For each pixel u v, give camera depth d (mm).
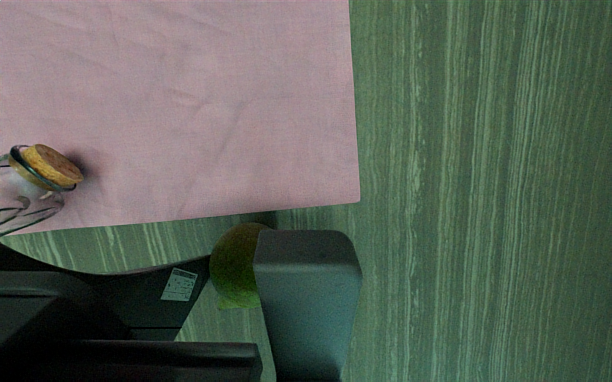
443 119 161
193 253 171
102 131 153
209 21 144
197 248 170
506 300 188
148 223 166
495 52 154
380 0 146
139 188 160
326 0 144
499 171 169
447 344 193
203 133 156
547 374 202
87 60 145
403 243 176
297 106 155
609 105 163
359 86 155
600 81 160
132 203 162
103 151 155
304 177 163
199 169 160
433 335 191
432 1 148
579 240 181
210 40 146
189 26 144
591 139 167
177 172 159
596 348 199
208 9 143
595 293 190
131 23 143
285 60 150
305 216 169
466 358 196
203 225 168
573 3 151
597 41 156
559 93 161
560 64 157
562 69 158
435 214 173
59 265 169
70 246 167
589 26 154
